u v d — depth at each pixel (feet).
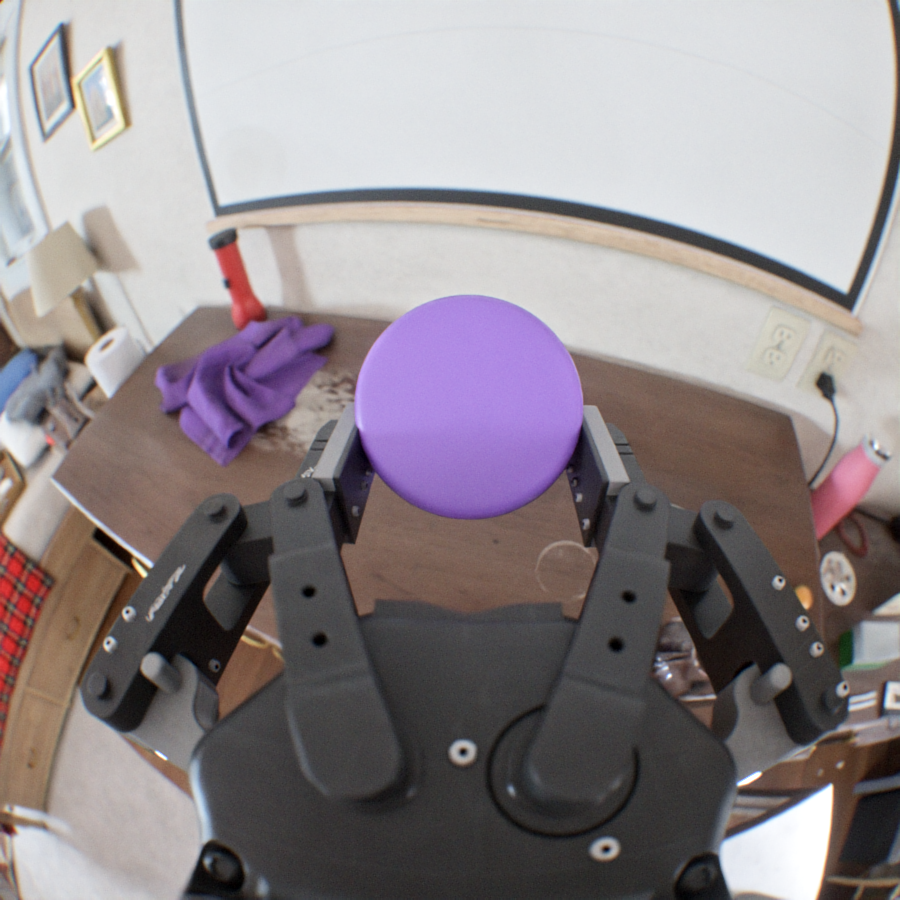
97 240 2.216
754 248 1.161
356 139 1.343
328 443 0.336
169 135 1.420
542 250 1.596
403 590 1.200
